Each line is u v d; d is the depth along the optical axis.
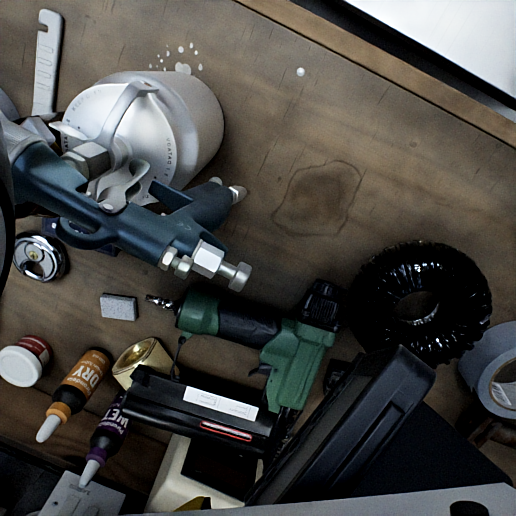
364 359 0.162
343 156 0.397
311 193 0.416
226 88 0.383
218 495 0.428
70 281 0.496
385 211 0.416
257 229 0.440
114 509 0.479
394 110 0.375
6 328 0.540
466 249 0.424
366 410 0.101
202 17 0.359
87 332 0.527
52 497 0.460
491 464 0.167
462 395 0.505
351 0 0.489
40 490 0.492
